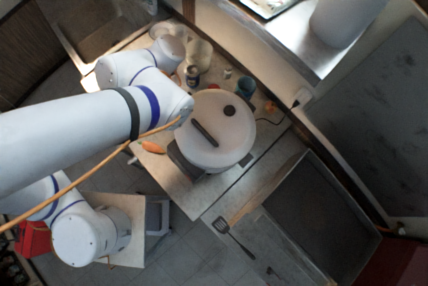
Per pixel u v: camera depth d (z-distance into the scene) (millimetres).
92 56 1314
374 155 646
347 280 691
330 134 792
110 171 1693
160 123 426
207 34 1002
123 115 315
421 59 319
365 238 773
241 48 883
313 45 365
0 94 1482
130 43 1045
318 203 807
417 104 393
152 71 460
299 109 866
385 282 606
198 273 1527
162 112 408
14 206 339
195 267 1539
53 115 216
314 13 355
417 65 337
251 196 932
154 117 389
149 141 871
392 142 541
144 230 768
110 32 1376
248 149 686
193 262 1549
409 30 303
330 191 823
